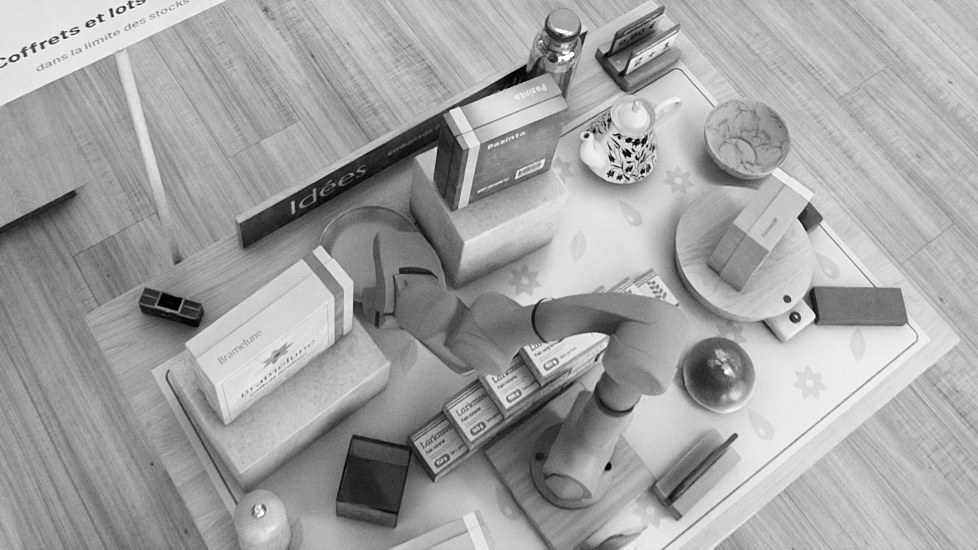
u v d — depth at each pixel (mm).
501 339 1234
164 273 1590
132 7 1147
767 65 2867
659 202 1739
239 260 1613
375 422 1507
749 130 1810
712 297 1612
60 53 1131
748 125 1810
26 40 1086
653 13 1834
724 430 1552
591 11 2902
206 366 1273
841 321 1645
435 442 1466
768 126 1796
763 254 1522
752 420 1564
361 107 2669
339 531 1426
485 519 1453
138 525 2109
